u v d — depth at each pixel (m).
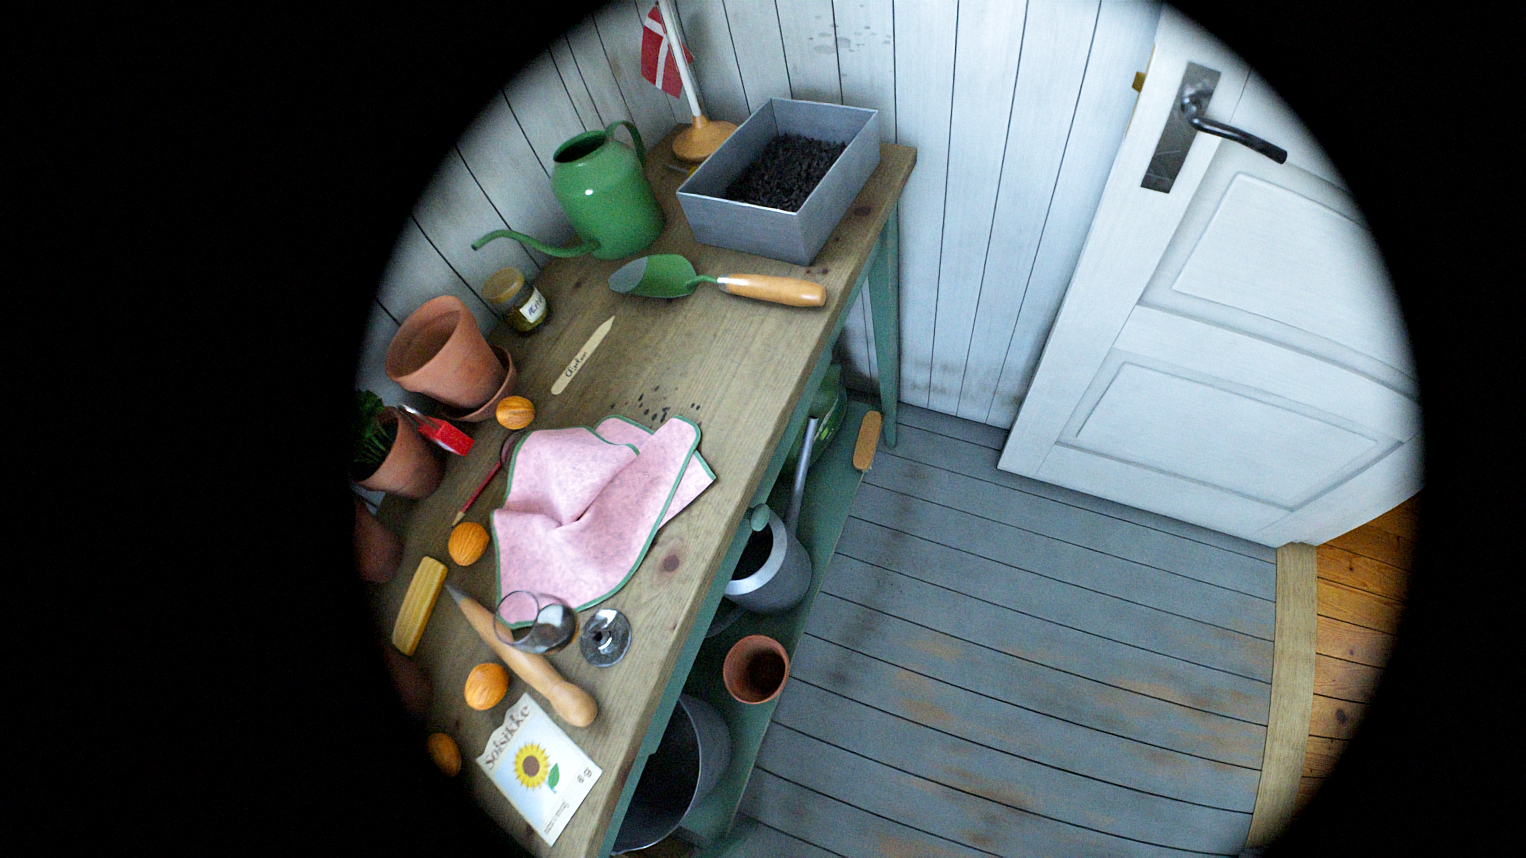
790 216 0.504
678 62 0.582
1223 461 1.022
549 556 0.415
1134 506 1.328
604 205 0.523
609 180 0.508
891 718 1.130
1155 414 0.970
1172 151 0.521
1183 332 0.758
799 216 0.504
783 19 0.639
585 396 0.497
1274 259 0.592
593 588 0.403
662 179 0.668
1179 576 1.248
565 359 0.522
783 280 0.517
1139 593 1.234
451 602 0.401
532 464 0.434
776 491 1.182
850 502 1.163
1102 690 1.136
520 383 0.510
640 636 0.387
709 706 0.928
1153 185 0.568
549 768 0.338
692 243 0.597
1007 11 0.551
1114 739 1.085
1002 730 1.108
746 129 0.602
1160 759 1.057
